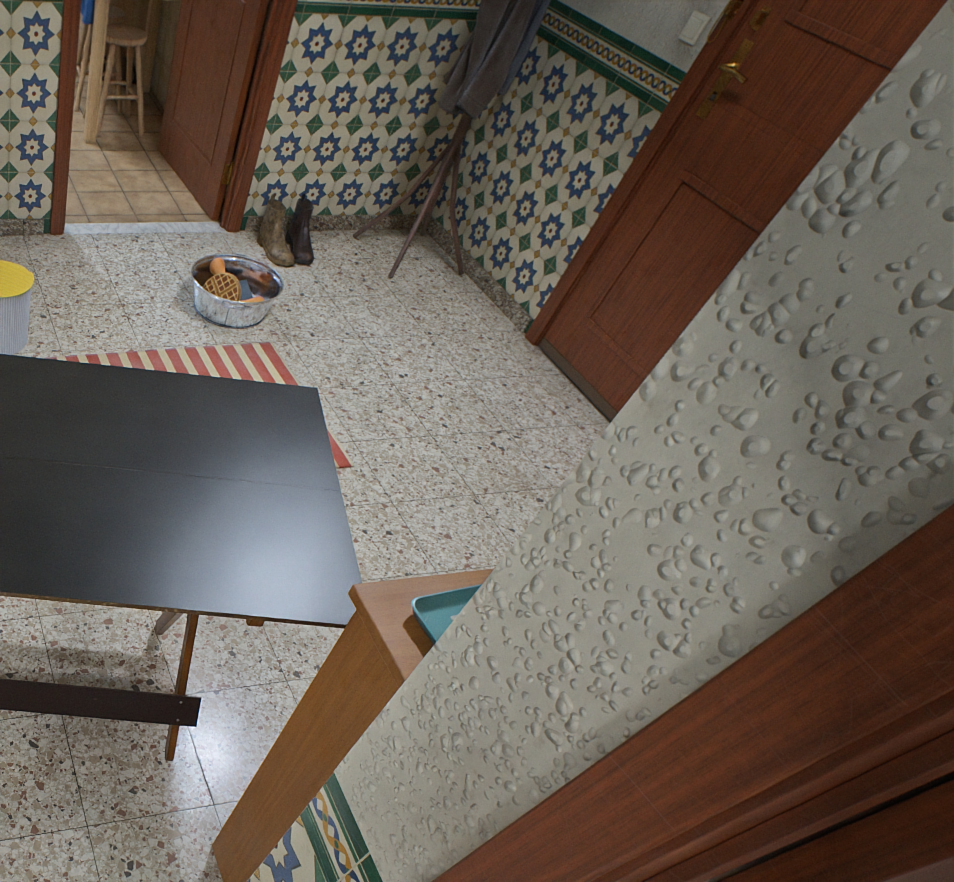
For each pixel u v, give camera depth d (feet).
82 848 5.992
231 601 4.392
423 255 12.470
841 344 1.180
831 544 1.224
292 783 4.544
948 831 1.387
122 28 13.472
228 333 10.577
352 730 3.815
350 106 11.228
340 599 4.475
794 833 1.438
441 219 12.641
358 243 12.526
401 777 2.447
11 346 9.749
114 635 7.271
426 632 3.415
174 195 12.996
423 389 10.174
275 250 11.818
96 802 6.234
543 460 9.478
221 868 5.931
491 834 2.071
